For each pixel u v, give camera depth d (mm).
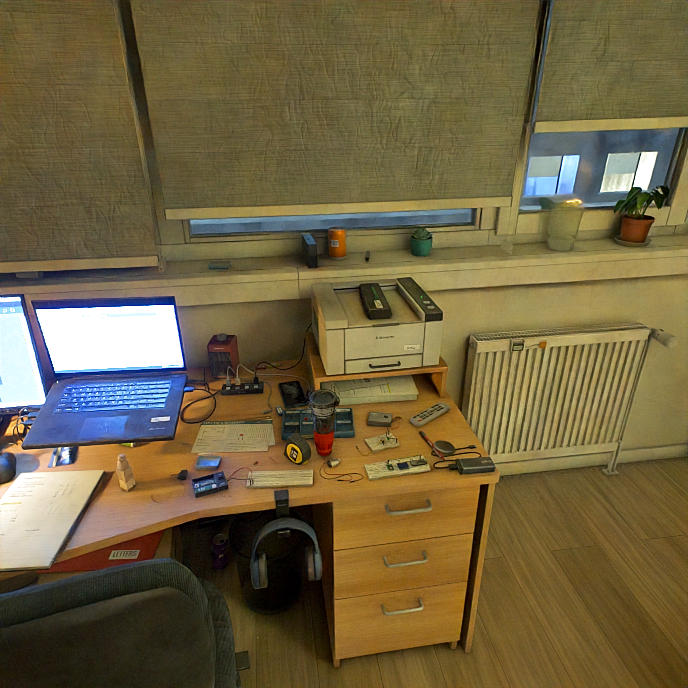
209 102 1558
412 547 1444
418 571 1490
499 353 2035
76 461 1409
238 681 1586
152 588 748
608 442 2339
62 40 1444
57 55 1456
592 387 2182
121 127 1552
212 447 1453
